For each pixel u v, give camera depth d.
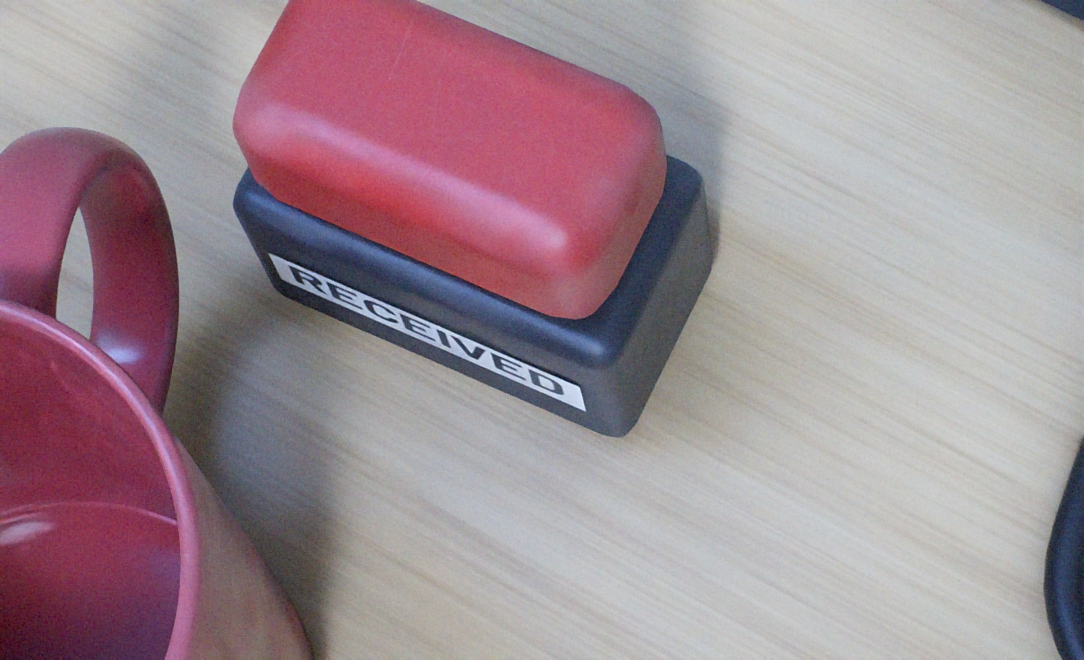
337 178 0.419
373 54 0.421
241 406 0.485
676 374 0.480
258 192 0.448
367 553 0.475
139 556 0.474
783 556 0.469
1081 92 0.490
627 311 0.438
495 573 0.472
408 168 0.416
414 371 0.484
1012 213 0.484
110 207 0.453
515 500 0.476
